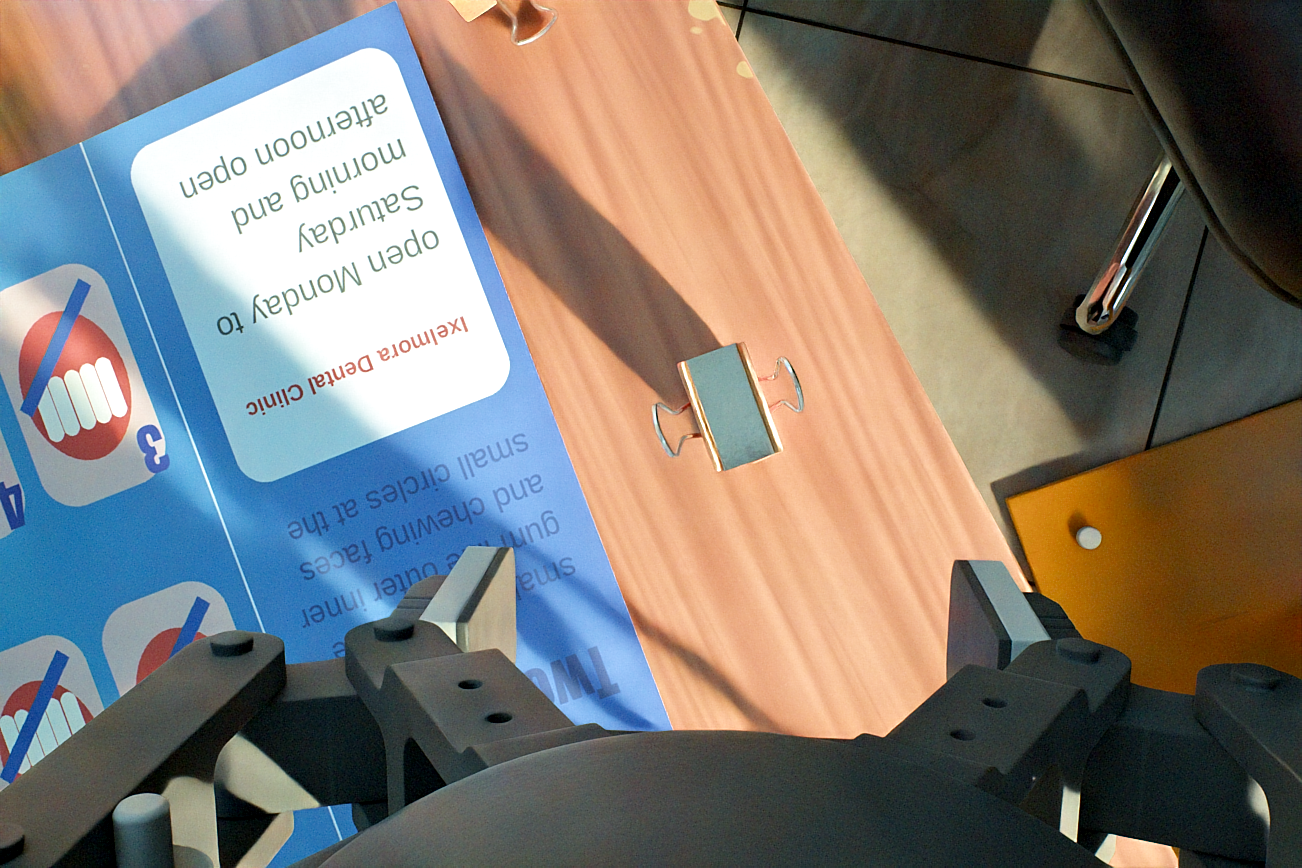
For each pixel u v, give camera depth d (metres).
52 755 0.133
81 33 0.404
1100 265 1.094
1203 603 1.077
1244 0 0.581
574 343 0.390
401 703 0.141
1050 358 1.100
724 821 0.069
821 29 1.115
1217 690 0.151
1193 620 1.079
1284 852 0.133
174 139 0.399
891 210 1.112
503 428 0.387
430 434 0.390
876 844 0.069
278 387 0.397
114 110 0.404
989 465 1.107
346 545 0.396
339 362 0.394
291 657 0.400
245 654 0.159
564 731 0.122
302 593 0.398
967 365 1.107
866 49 1.111
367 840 0.081
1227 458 1.073
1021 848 0.074
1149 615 1.082
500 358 0.387
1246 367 1.083
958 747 0.125
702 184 0.385
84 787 0.127
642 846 0.067
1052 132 1.096
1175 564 1.079
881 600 0.381
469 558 0.200
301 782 0.161
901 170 1.110
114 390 0.404
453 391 0.389
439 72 0.392
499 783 0.079
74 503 0.406
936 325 1.109
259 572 0.400
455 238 0.387
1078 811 0.144
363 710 0.161
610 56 0.387
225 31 0.399
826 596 0.383
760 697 0.386
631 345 0.388
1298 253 0.612
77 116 0.405
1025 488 1.104
